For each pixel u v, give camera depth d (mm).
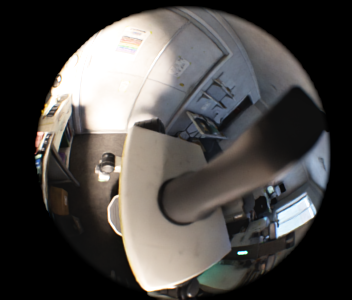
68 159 654
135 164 137
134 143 156
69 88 382
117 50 455
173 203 102
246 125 2845
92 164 957
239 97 2046
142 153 155
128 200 101
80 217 492
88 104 780
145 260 60
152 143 180
